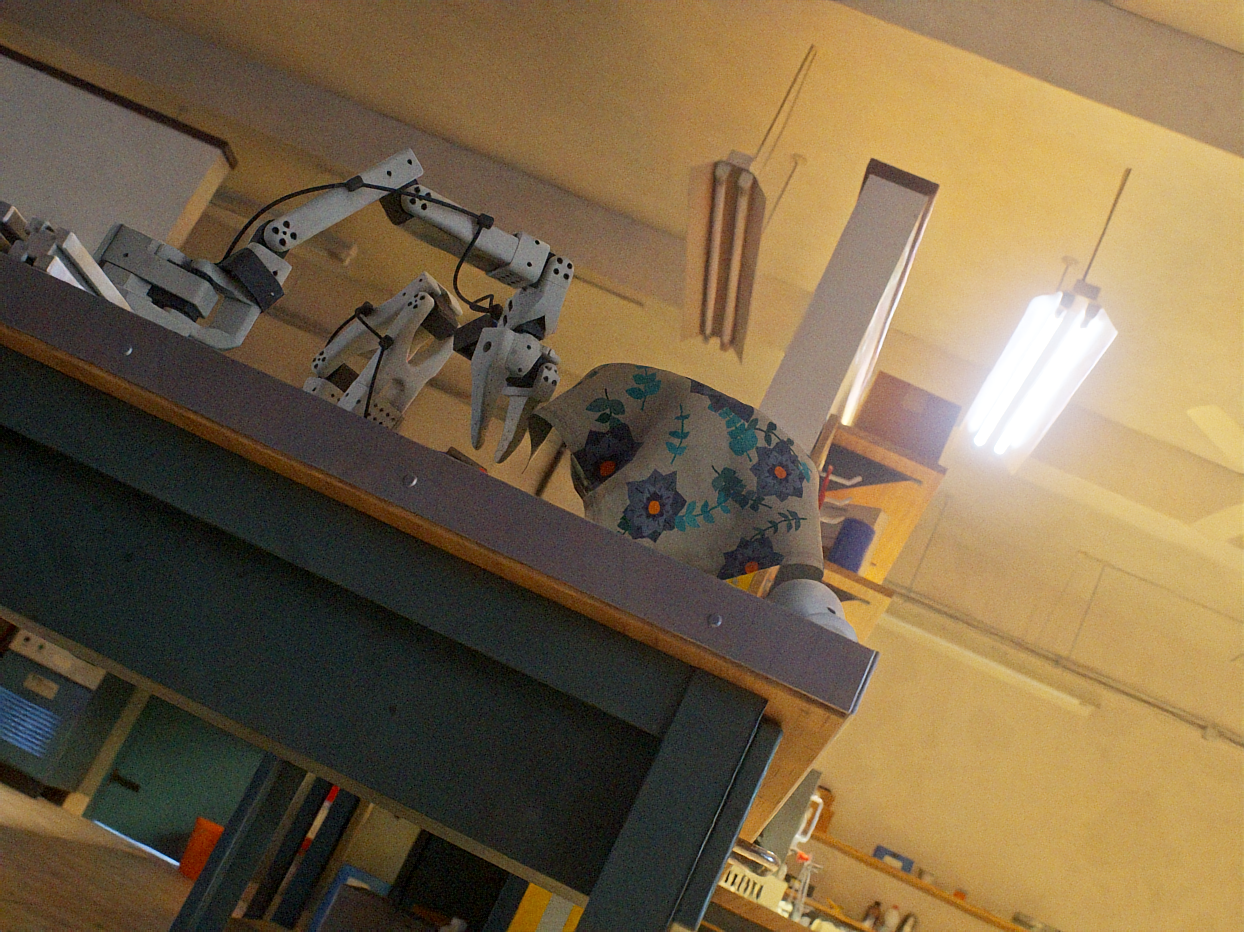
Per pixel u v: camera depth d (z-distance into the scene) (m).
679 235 6.516
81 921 4.466
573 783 0.892
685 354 7.709
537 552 0.852
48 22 6.958
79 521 0.949
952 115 4.852
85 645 0.924
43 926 4.053
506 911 2.829
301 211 1.157
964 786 7.967
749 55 5.063
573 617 0.885
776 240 6.157
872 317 2.845
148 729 8.151
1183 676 8.125
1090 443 6.211
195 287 1.130
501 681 0.912
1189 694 8.094
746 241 4.707
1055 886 7.799
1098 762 7.992
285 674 0.916
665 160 5.974
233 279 1.151
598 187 6.453
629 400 1.120
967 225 5.401
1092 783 7.958
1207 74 4.005
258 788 2.910
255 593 0.932
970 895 7.794
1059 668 8.129
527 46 5.664
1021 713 8.081
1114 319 5.525
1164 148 4.029
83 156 4.414
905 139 5.092
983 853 7.858
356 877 7.558
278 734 0.905
